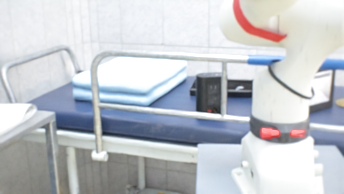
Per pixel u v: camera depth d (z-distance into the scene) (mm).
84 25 2031
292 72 821
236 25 834
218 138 1243
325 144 1146
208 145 1116
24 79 1725
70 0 1971
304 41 794
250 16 775
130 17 1964
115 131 1356
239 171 953
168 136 1297
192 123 1288
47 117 1203
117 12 1979
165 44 1943
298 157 837
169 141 1303
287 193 815
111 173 2244
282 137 844
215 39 1859
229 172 972
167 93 1582
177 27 1901
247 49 1826
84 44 2056
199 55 1138
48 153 1255
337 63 1024
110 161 2227
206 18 1846
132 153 1355
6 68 1543
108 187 2276
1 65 1597
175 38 1919
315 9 777
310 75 837
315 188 877
